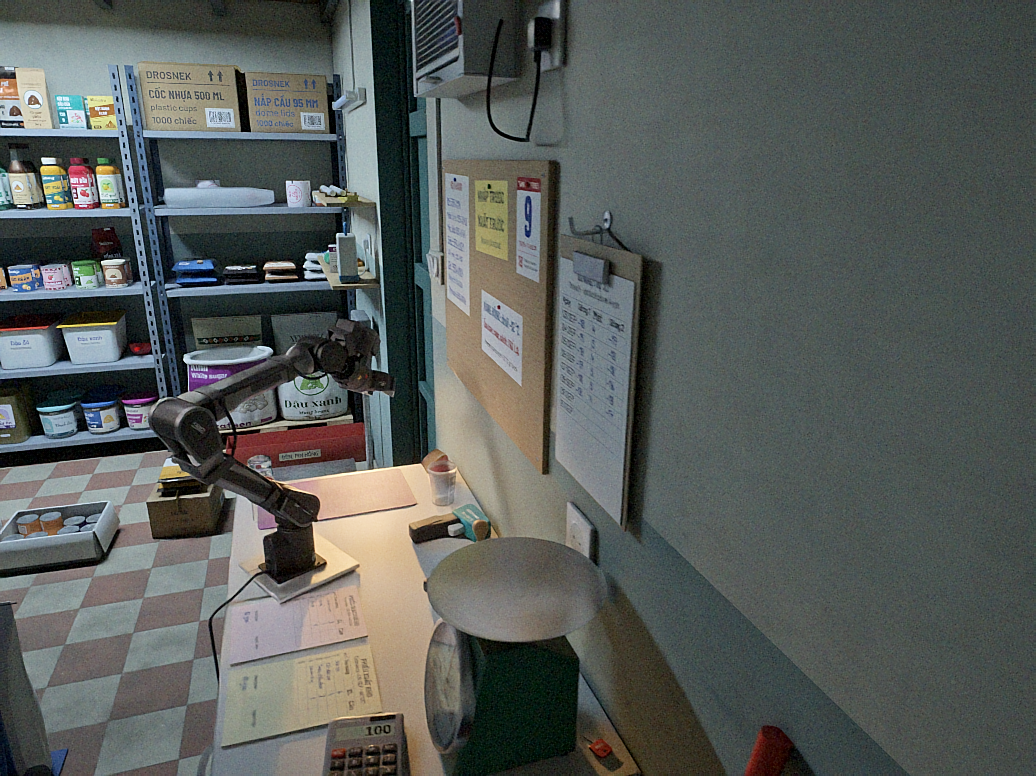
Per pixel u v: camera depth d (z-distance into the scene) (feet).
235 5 11.645
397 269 8.840
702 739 2.395
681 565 2.423
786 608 1.905
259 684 3.311
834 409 1.667
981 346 1.295
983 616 1.341
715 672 2.277
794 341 1.777
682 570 2.420
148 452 12.024
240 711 3.146
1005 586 1.292
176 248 12.461
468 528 4.593
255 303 13.195
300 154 12.676
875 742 1.636
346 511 4.962
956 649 1.405
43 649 7.168
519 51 3.447
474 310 4.590
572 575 2.980
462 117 4.576
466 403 5.209
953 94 1.299
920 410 1.436
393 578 4.190
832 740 1.776
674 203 2.251
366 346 4.278
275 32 11.959
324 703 3.201
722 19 1.928
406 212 8.605
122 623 7.597
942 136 1.329
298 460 11.401
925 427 1.428
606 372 2.732
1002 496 1.282
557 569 3.036
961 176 1.300
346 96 8.874
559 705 2.825
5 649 5.138
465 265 4.696
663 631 2.593
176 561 8.787
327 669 3.417
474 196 4.336
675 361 2.336
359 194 10.431
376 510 4.982
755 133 1.844
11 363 11.013
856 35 1.499
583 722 3.127
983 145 1.253
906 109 1.399
